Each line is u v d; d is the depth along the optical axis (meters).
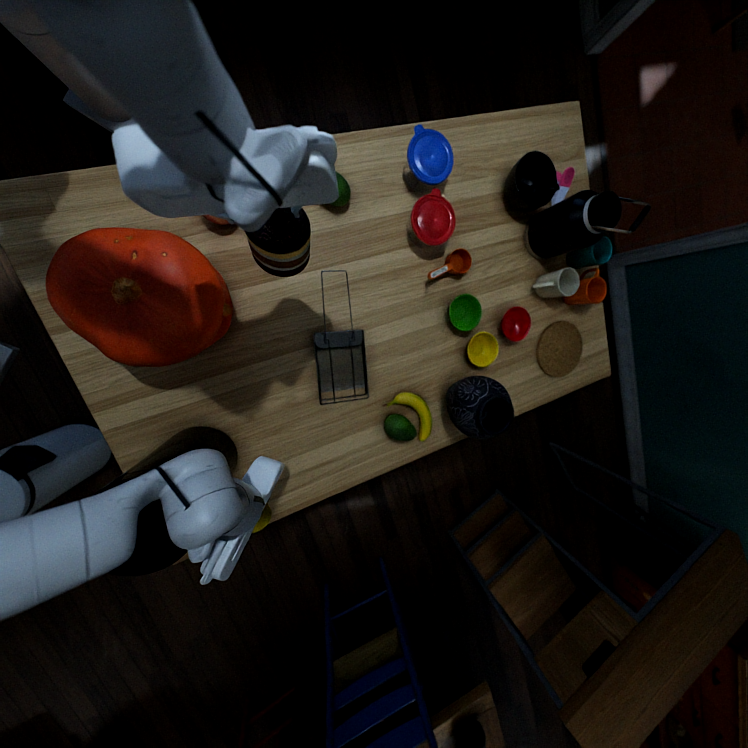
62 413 1.280
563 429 2.122
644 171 2.020
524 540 1.813
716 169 2.213
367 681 1.232
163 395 0.642
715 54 2.062
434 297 0.793
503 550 1.775
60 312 0.435
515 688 2.341
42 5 0.122
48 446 1.088
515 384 0.907
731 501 1.785
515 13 1.617
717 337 1.603
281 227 0.365
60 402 1.273
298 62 1.357
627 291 1.976
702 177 2.183
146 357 0.468
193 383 0.656
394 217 0.734
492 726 1.240
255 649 1.676
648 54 1.902
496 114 0.774
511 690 2.331
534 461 2.084
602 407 2.204
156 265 0.447
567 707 1.033
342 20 1.385
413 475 1.819
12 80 1.104
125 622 1.463
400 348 0.784
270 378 0.701
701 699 1.916
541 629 2.336
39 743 1.425
